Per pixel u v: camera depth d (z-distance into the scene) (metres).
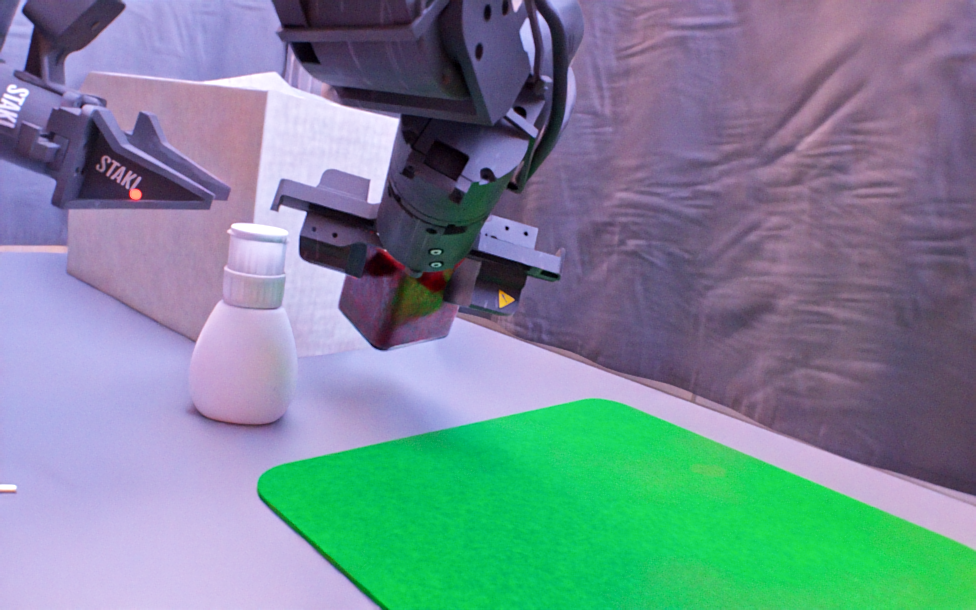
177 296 0.599
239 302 0.422
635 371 0.717
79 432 0.390
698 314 0.684
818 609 0.332
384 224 0.361
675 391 0.782
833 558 0.386
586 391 0.635
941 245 0.531
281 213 0.540
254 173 0.520
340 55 0.242
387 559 0.312
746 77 0.644
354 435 0.449
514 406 0.559
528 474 0.427
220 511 0.334
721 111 0.661
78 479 0.341
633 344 0.715
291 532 0.327
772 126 0.626
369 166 0.599
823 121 0.586
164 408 0.441
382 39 0.224
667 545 0.369
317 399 0.501
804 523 0.425
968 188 0.521
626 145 0.716
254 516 0.335
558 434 0.504
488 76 0.247
